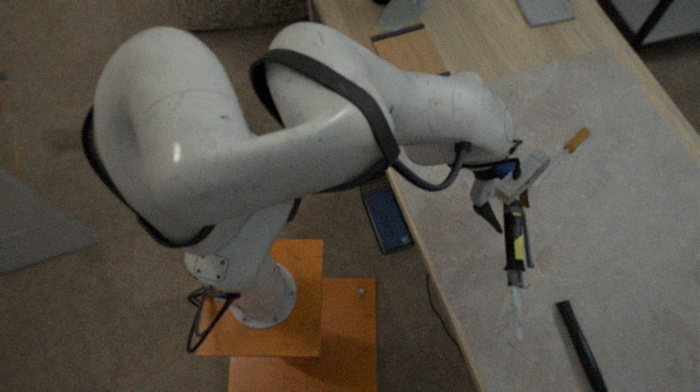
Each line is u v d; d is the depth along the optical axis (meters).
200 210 0.347
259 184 0.352
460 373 1.577
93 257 1.741
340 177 0.392
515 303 0.757
